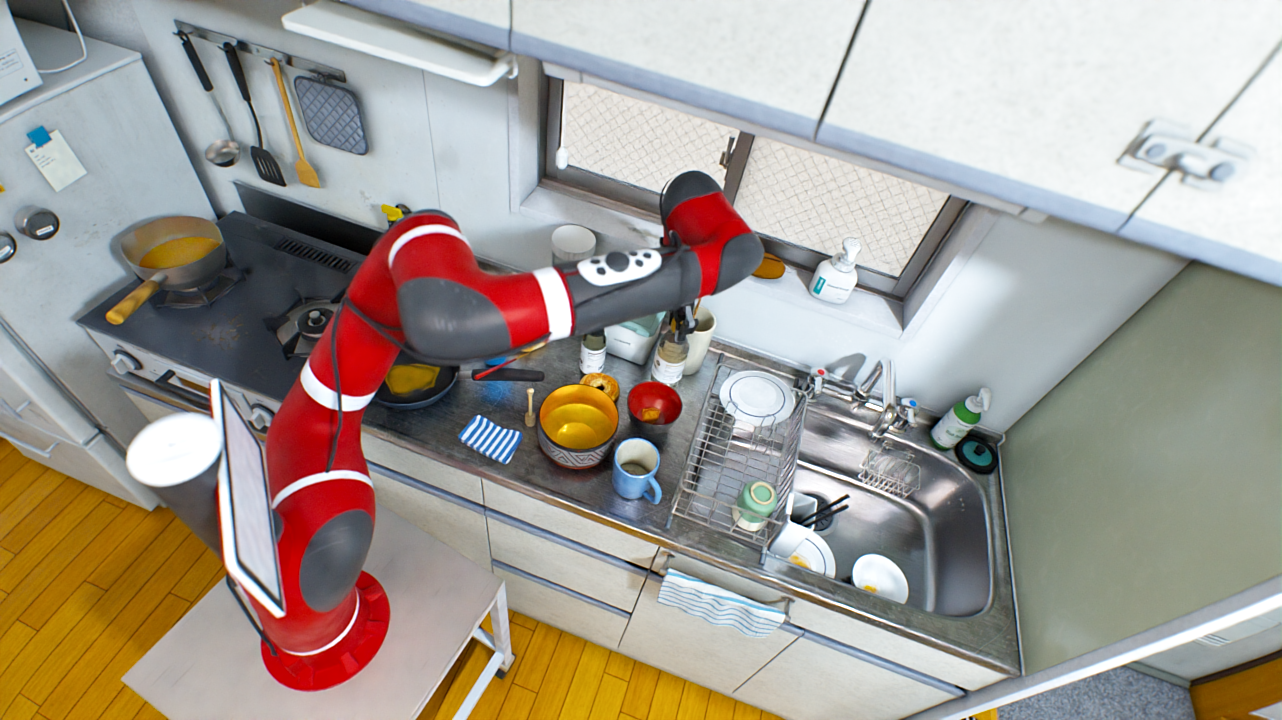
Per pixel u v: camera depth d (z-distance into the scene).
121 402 1.507
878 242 1.189
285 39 1.168
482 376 1.095
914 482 1.355
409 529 1.177
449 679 1.594
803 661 1.252
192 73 1.306
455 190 1.307
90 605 1.572
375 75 1.162
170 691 0.943
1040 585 1.025
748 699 1.551
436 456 1.099
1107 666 0.848
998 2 0.506
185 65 1.296
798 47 0.579
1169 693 1.959
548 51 0.658
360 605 1.007
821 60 0.581
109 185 1.304
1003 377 1.202
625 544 1.117
